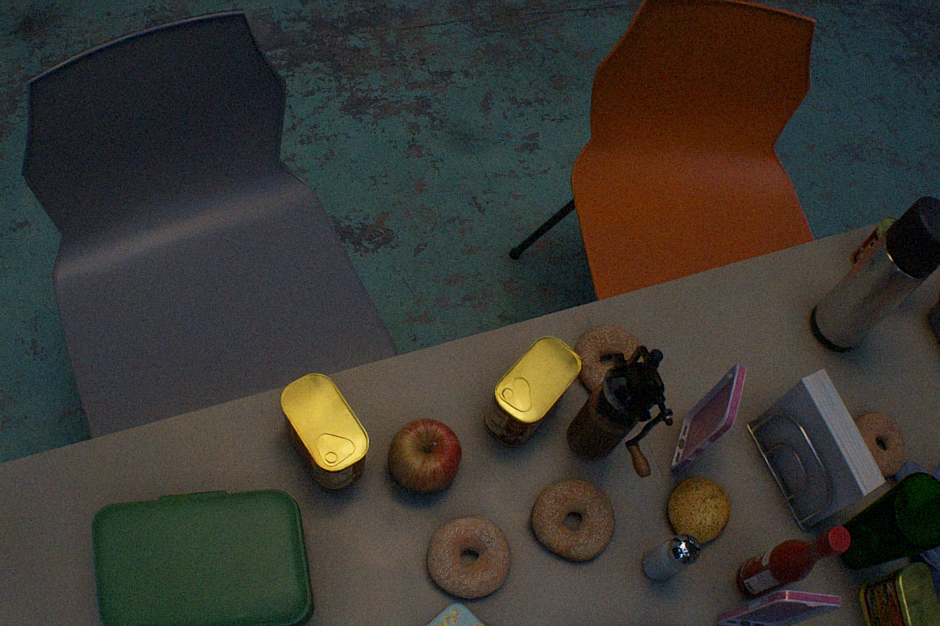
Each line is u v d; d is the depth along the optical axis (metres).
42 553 0.761
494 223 1.945
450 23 2.256
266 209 1.326
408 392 0.911
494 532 0.823
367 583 0.806
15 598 0.731
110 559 0.704
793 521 0.901
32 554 0.758
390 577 0.813
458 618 0.790
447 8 2.287
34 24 2.075
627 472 0.903
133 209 1.256
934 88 2.543
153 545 0.718
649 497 0.892
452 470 0.820
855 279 0.928
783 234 1.464
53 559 0.760
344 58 2.135
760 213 1.486
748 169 1.517
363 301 1.256
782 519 0.900
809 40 1.299
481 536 0.819
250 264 1.288
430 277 1.851
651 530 0.874
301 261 1.291
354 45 2.163
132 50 1.053
